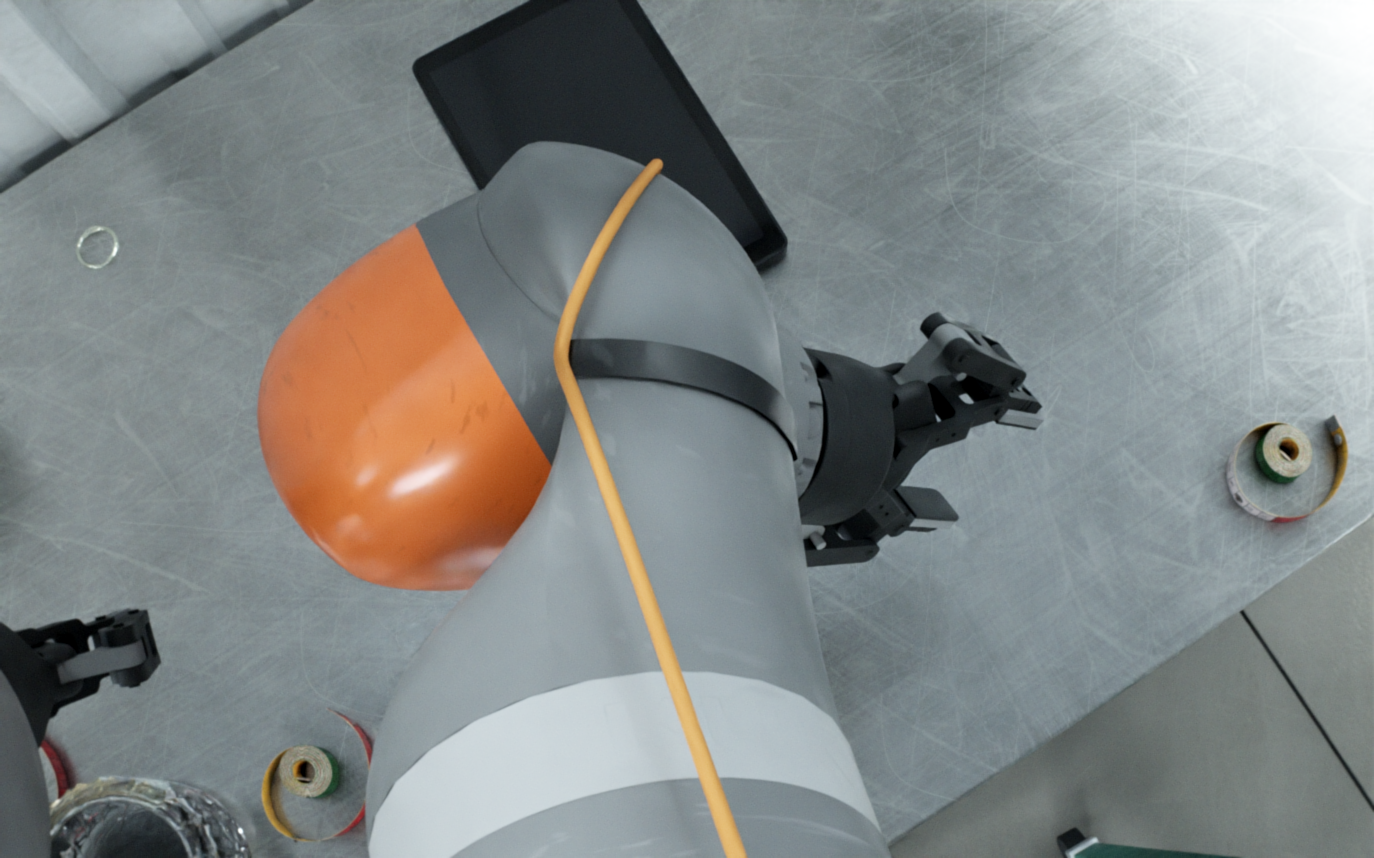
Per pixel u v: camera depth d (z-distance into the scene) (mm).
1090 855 1627
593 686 380
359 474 491
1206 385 990
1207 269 1008
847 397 633
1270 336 995
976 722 950
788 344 601
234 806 960
